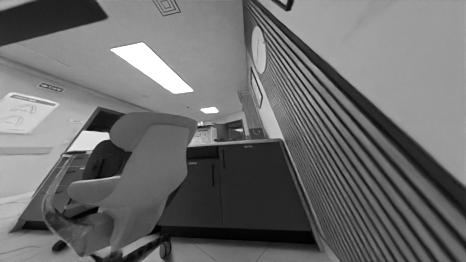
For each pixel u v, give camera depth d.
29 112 1.978
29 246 0.792
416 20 0.170
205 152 1.040
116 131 0.547
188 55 2.067
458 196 0.166
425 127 0.185
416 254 0.230
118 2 1.290
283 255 0.619
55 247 0.740
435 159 0.182
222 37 1.770
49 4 0.238
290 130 0.741
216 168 0.954
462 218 0.162
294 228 0.687
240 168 0.923
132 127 0.569
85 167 1.077
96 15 0.262
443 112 0.165
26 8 0.242
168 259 0.636
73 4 0.240
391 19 0.195
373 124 0.249
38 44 1.708
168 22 1.520
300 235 0.705
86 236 0.414
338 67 0.314
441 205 0.178
